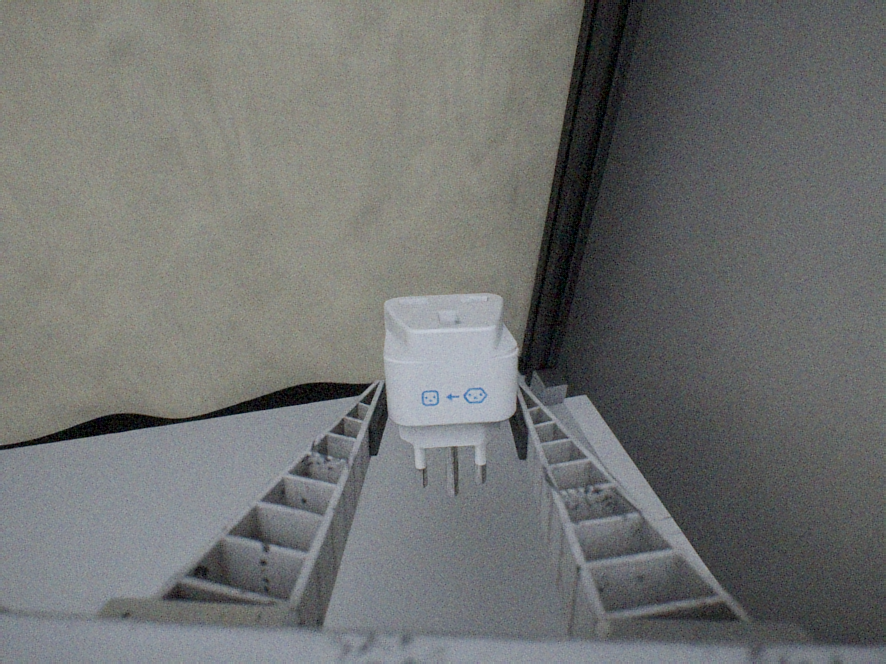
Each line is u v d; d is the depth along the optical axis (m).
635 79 0.632
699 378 0.578
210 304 0.404
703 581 0.070
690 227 0.565
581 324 0.854
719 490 0.564
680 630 0.059
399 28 0.318
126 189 0.328
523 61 0.354
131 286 0.368
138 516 0.374
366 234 0.401
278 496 0.096
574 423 0.467
